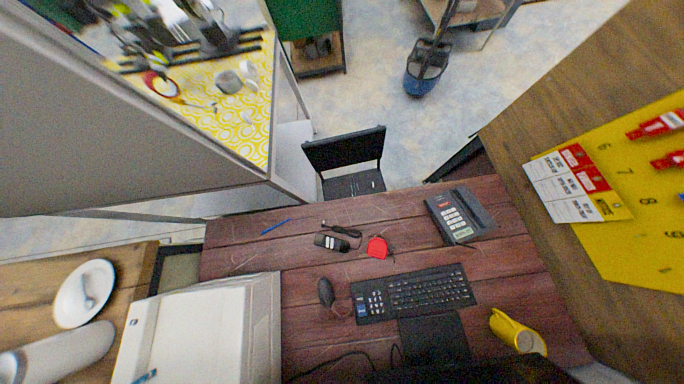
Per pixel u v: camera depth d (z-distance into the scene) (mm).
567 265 510
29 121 236
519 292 528
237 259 637
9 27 149
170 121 278
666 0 296
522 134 574
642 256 366
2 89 192
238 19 2544
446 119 1621
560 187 480
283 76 2028
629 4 332
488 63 1811
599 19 1887
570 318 497
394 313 527
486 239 588
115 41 2656
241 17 2555
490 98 1658
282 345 536
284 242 643
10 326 476
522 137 576
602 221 417
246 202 1260
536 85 510
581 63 410
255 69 708
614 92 369
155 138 303
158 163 383
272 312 517
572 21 1913
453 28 2047
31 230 1618
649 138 333
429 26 2098
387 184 1454
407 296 537
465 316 520
